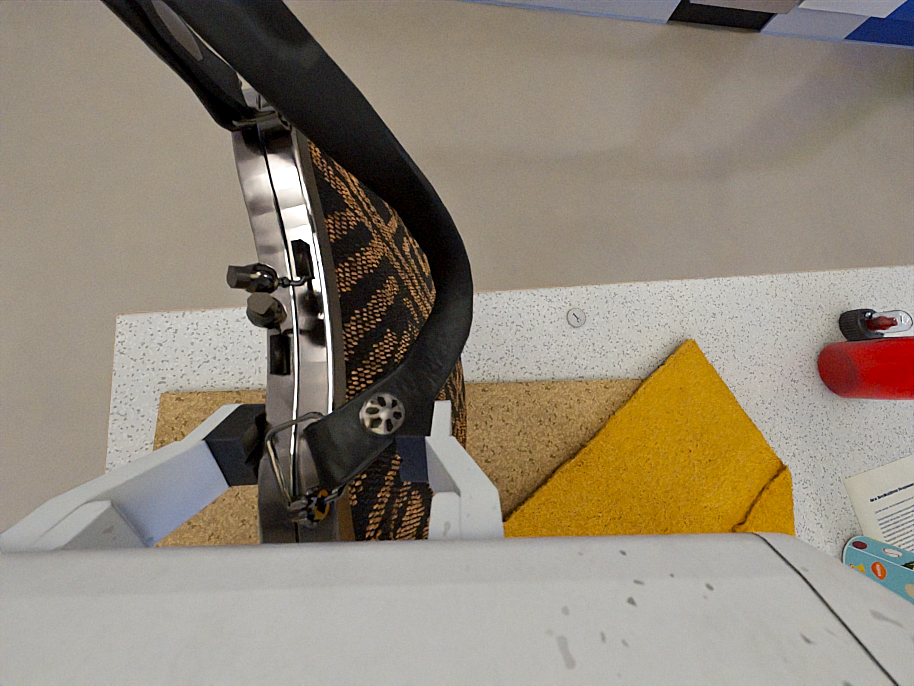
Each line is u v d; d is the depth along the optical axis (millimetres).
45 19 1026
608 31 1443
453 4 1320
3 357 848
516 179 1220
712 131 1441
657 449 312
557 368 325
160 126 1027
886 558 314
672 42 1501
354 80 1177
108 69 1032
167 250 964
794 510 341
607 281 1207
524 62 1329
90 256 926
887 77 1733
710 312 369
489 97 1267
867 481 363
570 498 283
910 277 435
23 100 972
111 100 1016
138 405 258
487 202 1180
